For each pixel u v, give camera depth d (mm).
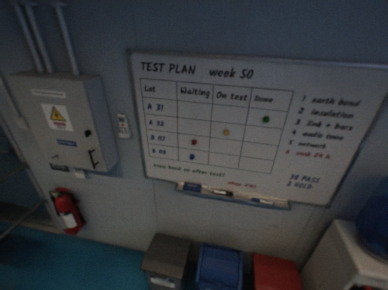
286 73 844
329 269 1115
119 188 1466
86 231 1882
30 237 1943
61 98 977
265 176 1139
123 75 1007
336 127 919
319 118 913
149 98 1029
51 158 1160
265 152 1059
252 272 1416
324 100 870
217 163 1158
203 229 1521
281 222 1321
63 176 1522
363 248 970
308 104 891
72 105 986
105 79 1037
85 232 1895
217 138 1072
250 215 1344
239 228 1434
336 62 785
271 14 762
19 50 1048
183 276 1400
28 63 1078
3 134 1465
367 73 788
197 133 1080
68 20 921
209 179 1232
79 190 1573
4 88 1177
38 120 1081
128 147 1246
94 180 1475
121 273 1690
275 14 760
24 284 1592
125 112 1117
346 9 713
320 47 786
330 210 1190
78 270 1698
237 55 843
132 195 1478
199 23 824
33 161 1500
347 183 1074
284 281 1265
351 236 1038
